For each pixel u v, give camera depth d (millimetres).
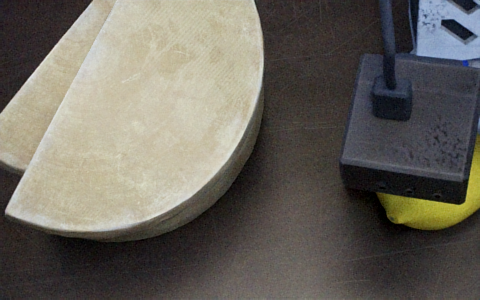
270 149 545
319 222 533
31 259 535
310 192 538
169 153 440
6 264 535
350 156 373
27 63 565
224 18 448
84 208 435
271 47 561
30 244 537
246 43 448
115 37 443
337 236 530
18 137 464
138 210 437
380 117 378
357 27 562
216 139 442
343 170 379
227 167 449
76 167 436
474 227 528
